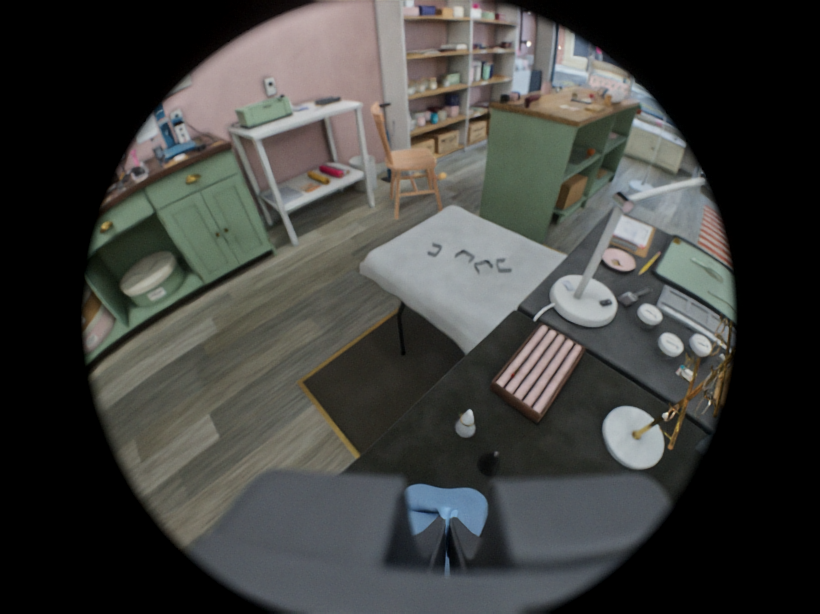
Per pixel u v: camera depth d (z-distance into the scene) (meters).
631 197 0.403
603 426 0.417
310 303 1.912
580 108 1.717
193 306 1.967
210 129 1.899
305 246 2.362
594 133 2.123
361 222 2.560
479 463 0.394
